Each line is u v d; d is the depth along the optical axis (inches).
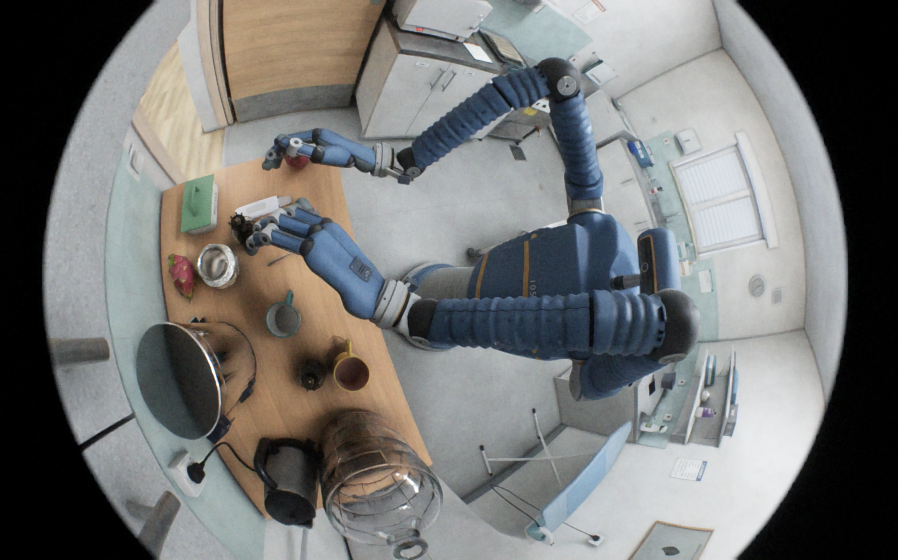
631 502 35.56
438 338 16.08
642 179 86.07
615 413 64.40
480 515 53.95
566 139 20.14
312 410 21.92
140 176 10.00
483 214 82.31
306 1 22.07
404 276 64.76
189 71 19.74
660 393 69.88
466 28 36.70
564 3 35.57
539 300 13.35
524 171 96.73
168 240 15.87
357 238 62.14
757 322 51.36
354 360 24.51
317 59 40.80
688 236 84.57
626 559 18.47
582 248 26.08
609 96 84.71
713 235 75.37
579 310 11.61
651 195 89.78
